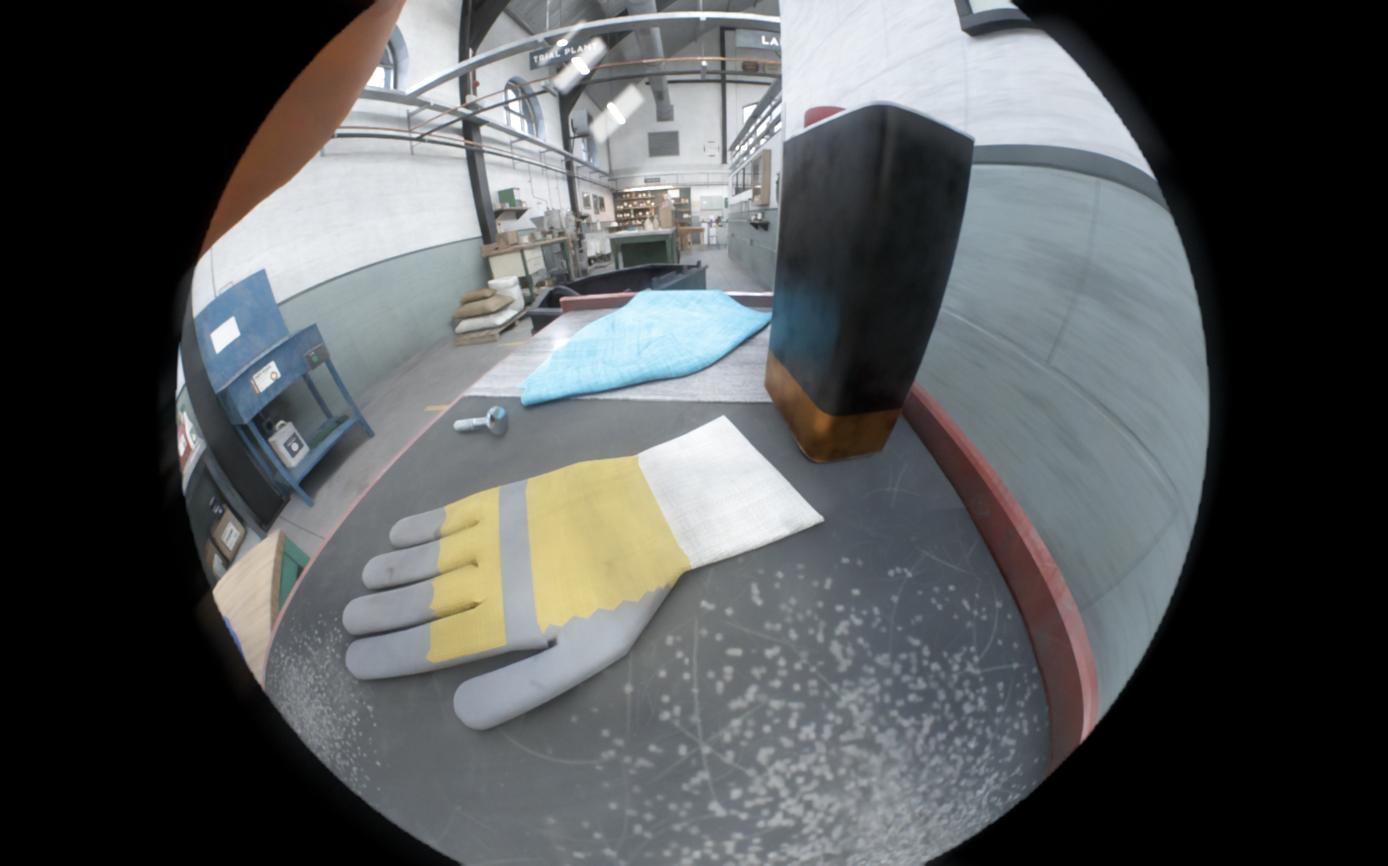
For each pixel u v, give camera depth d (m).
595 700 0.082
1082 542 0.152
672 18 1.249
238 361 0.619
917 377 0.459
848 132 0.092
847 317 0.128
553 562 0.120
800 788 0.053
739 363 0.296
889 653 0.089
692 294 0.461
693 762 0.065
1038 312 0.218
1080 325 0.166
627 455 0.196
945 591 0.105
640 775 0.060
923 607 0.102
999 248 0.255
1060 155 0.120
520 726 0.069
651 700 0.084
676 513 0.144
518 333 2.985
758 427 0.216
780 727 0.073
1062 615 0.059
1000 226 0.244
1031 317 0.229
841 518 0.148
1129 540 0.093
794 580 0.122
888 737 0.062
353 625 0.076
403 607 0.095
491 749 0.059
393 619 0.088
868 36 0.313
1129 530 0.096
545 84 1.504
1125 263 0.093
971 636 0.084
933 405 0.190
